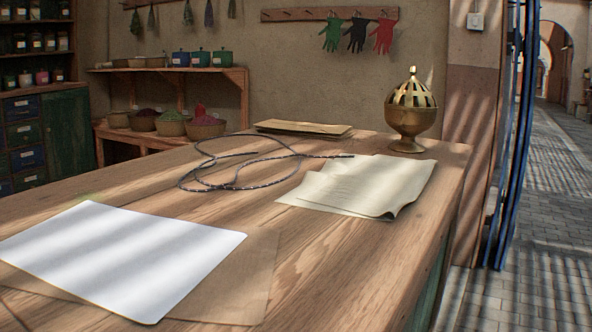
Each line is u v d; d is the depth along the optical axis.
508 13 3.445
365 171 0.666
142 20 3.038
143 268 0.340
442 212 0.496
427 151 0.833
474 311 1.608
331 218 0.475
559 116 9.493
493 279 1.861
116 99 3.431
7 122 2.290
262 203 0.518
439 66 1.988
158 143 2.603
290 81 2.469
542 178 3.660
